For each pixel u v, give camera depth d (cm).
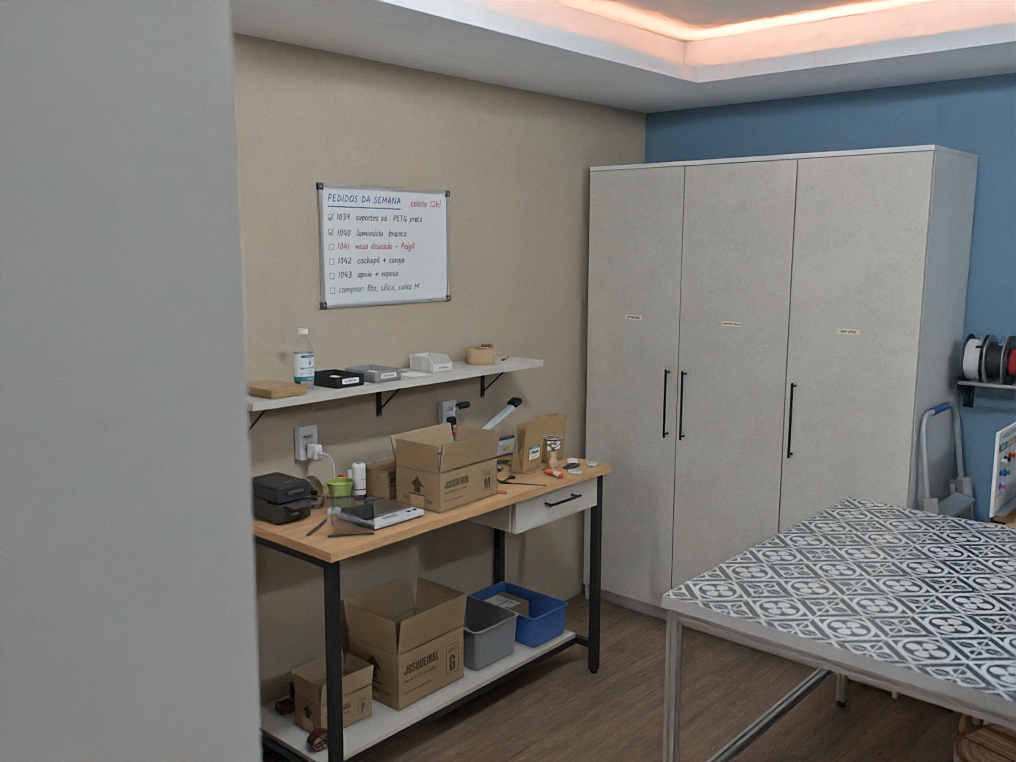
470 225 376.4
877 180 339.9
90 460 88.9
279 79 301.9
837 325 355.7
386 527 284.9
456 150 366.0
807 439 368.9
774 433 377.9
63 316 85.6
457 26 277.5
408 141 346.5
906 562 275.6
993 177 364.4
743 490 390.2
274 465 316.0
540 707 350.8
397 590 350.4
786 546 289.1
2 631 84.6
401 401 357.5
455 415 376.5
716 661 389.9
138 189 89.7
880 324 345.0
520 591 396.4
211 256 96.3
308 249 317.3
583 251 436.2
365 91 328.9
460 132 366.6
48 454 85.9
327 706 274.7
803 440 370.1
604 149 440.3
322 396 298.5
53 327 85.1
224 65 95.2
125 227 89.1
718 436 395.1
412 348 359.0
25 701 86.9
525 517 332.2
